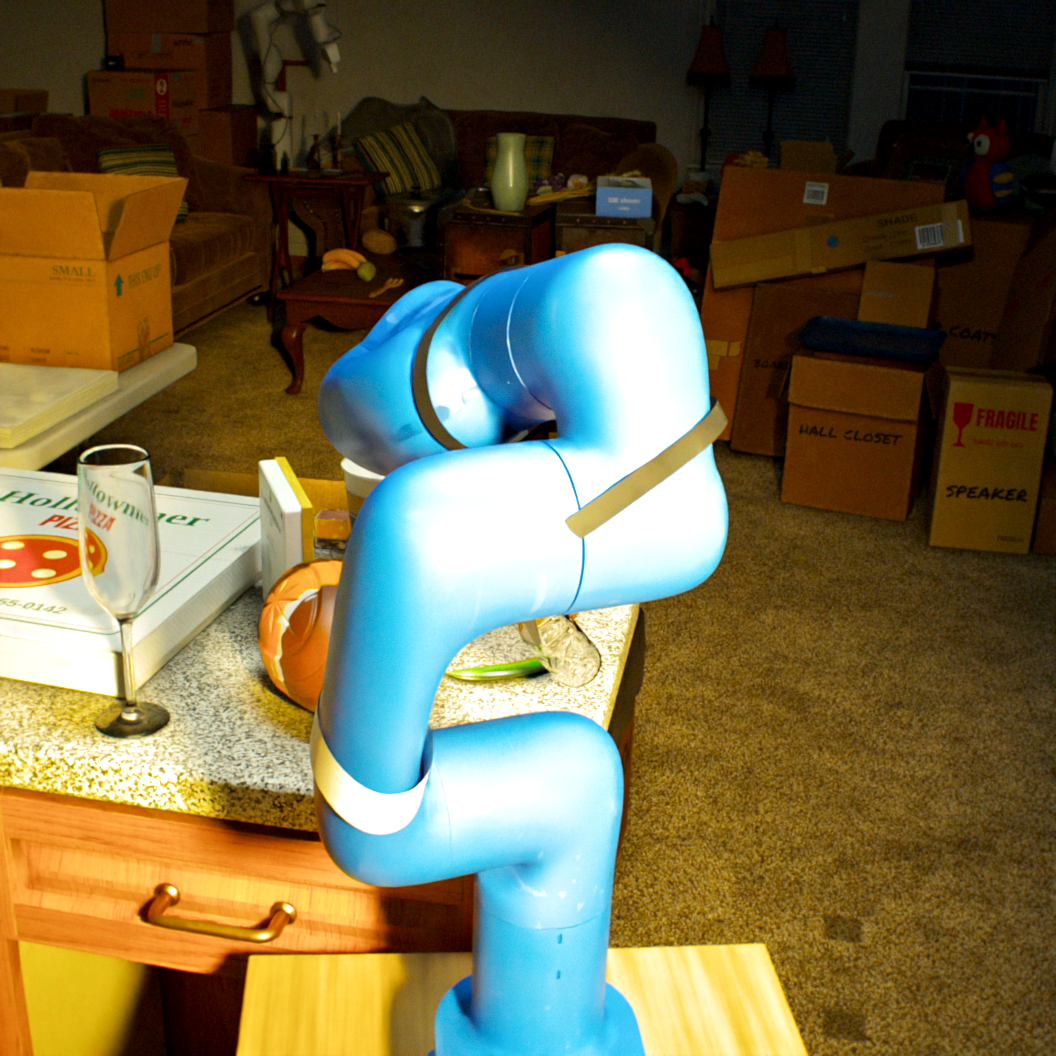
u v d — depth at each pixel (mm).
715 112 7238
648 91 7241
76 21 7689
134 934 1146
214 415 5098
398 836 726
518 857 782
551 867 793
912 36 6924
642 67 7207
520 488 626
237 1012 1595
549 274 672
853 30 7009
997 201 4689
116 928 1148
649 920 2413
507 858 778
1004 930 2393
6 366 2647
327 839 753
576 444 654
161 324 2895
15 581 1262
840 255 4653
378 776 688
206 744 1094
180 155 6453
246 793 1050
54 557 1316
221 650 1247
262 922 1126
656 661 3342
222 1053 1620
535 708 1163
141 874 1130
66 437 2415
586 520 631
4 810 1131
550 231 4169
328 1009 993
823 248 4674
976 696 3207
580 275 653
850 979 2274
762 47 6729
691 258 6606
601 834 794
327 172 6291
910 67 6968
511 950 813
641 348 643
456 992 900
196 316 5942
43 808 1122
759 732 3035
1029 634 3525
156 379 2756
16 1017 1233
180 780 1058
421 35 7366
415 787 702
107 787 1074
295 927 1121
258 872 1100
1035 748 2988
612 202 3976
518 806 766
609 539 636
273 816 1052
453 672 1207
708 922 2411
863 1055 2107
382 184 6836
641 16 7125
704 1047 965
